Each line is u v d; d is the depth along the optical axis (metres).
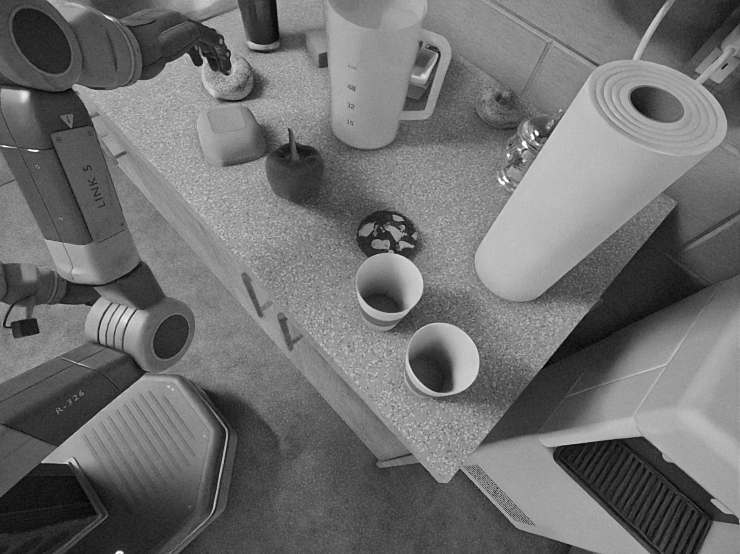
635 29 0.566
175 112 0.646
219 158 0.590
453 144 0.672
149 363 0.444
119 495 0.957
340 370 0.491
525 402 0.983
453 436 0.458
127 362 0.425
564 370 0.924
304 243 0.556
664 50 0.557
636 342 0.694
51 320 1.380
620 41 0.586
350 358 0.488
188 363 1.357
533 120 0.561
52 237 0.362
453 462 0.445
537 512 0.968
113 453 0.997
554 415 0.738
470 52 0.772
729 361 0.459
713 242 0.662
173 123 0.635
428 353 0.485
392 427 0.470
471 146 0.674
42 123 0.304
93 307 0.448
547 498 0.862
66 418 0.372
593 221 0.373
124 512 0.944
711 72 0.430
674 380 0.491
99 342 0.446
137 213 1.607
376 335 0.505
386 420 0.471
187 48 0.420
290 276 0.531
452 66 0.769
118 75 0.359
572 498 0.765
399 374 0.485
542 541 1.215
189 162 0.602
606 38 0.596
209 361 1.366
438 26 0.789
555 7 0.620
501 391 0.487
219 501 1.078
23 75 0.284
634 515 0.651
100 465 0.982
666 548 0.655
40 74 0.293
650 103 0.340
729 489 0.444
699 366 0.472
